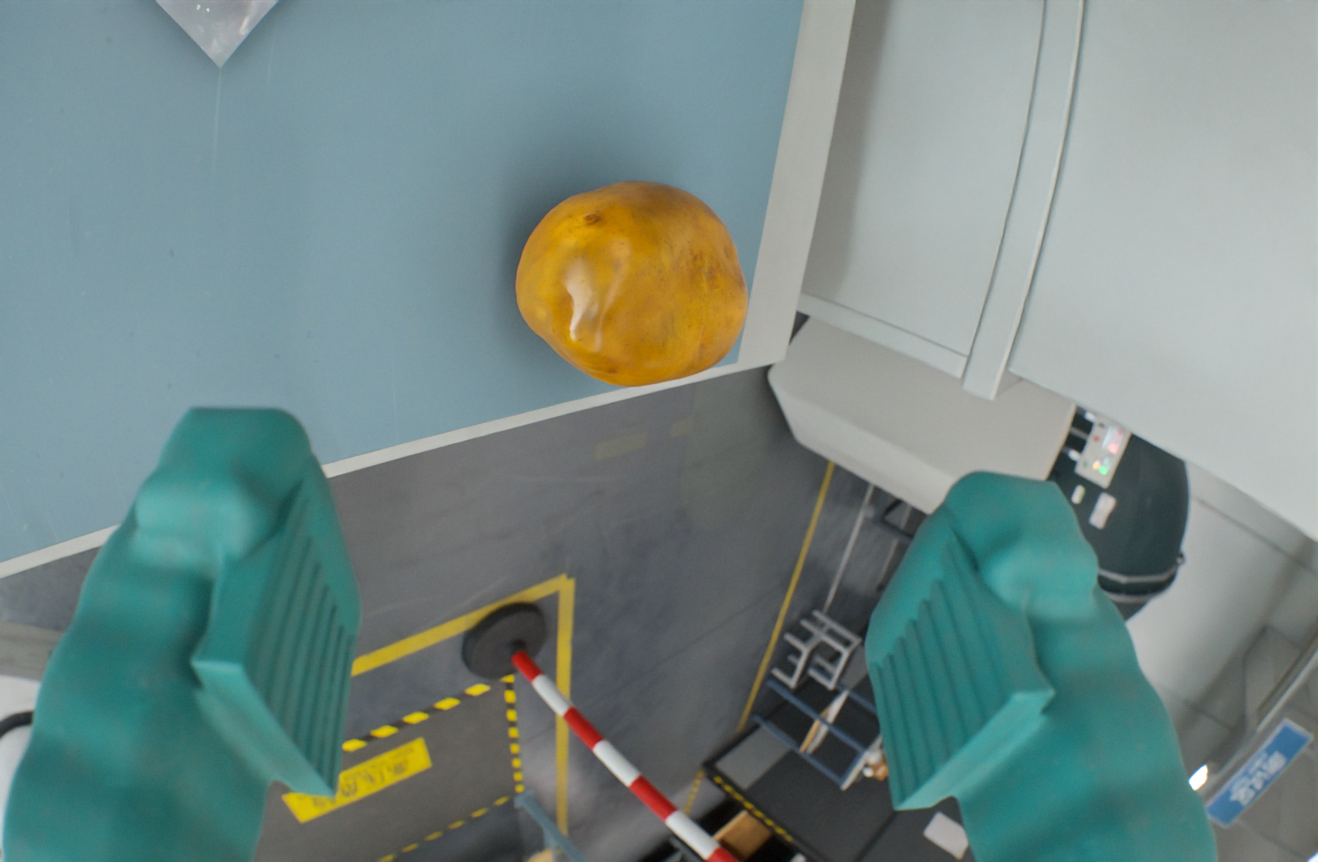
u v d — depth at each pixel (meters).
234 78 0.109
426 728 1.384
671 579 1.968
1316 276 0.184
